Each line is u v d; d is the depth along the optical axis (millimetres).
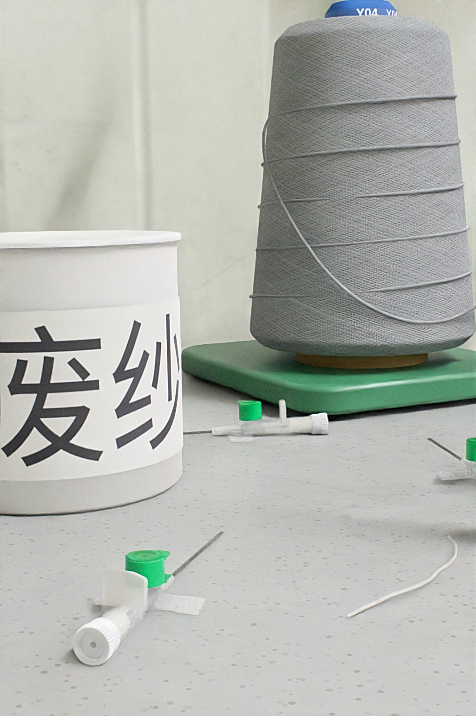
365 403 468
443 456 403
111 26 650
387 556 294
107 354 334
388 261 481
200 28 682
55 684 220
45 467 332
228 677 222
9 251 323
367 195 479
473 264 835
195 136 690
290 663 228
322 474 380
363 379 478
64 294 326
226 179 706
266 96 716
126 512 339
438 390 485
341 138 480
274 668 226
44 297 325
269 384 489
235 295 720
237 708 209
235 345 591
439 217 491
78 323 328
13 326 326
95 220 659
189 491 361
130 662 230
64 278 326
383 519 327
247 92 706
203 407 503
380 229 480
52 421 331
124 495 344
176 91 678
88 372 332
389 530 316
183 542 309
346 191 480
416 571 282
